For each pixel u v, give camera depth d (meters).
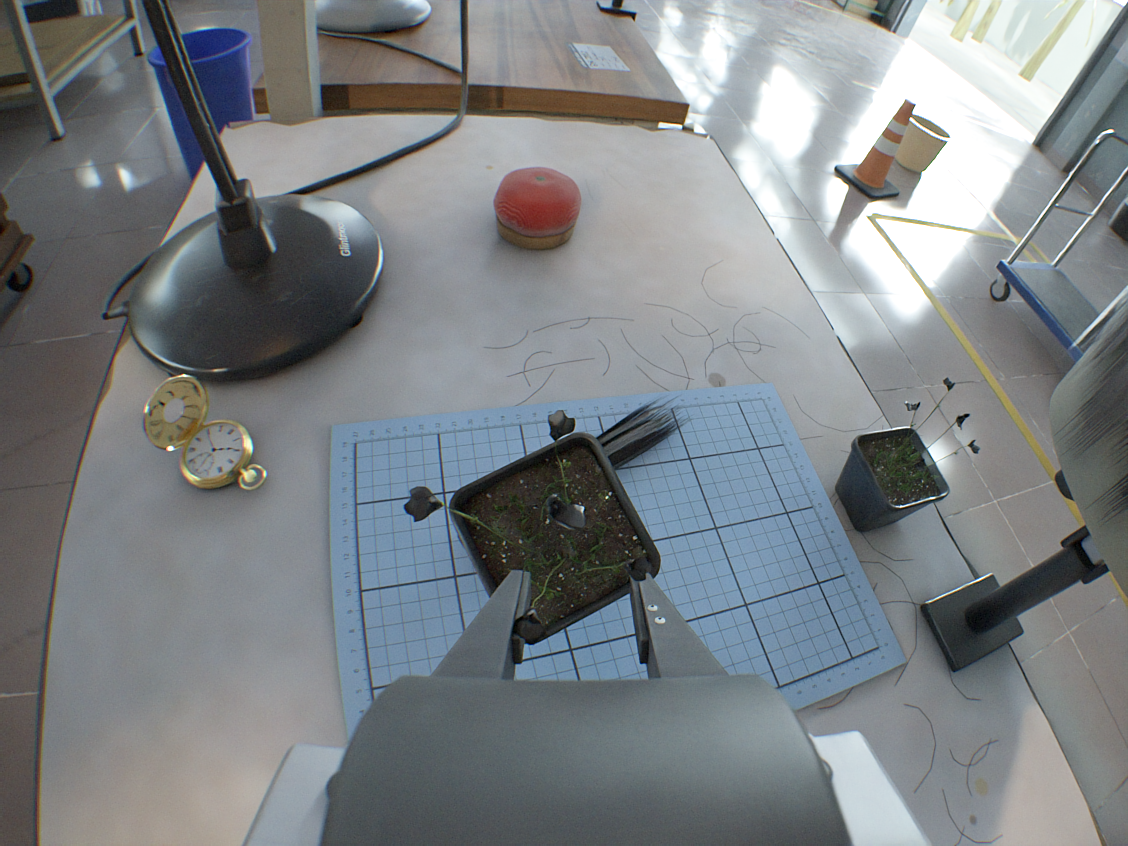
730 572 0.319
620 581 0.181
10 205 0.821
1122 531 0.194
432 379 0.324
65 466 0.652
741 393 0.408
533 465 0.182
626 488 0.328
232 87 1.033
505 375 0.347
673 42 3.050
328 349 0.305
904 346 1.836
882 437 0.371
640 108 0.687
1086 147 4.508
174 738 0.155
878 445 0.366
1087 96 4.381
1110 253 3.612
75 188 0.961
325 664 0.209
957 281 2.285
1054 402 0.249
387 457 0.280
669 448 0.356
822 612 0.323
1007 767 0.299
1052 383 2.078
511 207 0.394
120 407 0.220
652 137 0.610
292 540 0.234
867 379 1.660
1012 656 0.352
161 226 1.040
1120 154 4.238
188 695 0.169
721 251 0.512
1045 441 1.819
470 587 0.259
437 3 0.705
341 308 0.305
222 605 0.199
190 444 0.226
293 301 0.285
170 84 0.896
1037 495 1.629
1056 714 1.171
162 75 0.872
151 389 0.235
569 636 0.264
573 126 0.570
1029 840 0.271
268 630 0.204
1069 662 1.281
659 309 0.435
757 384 0.419
